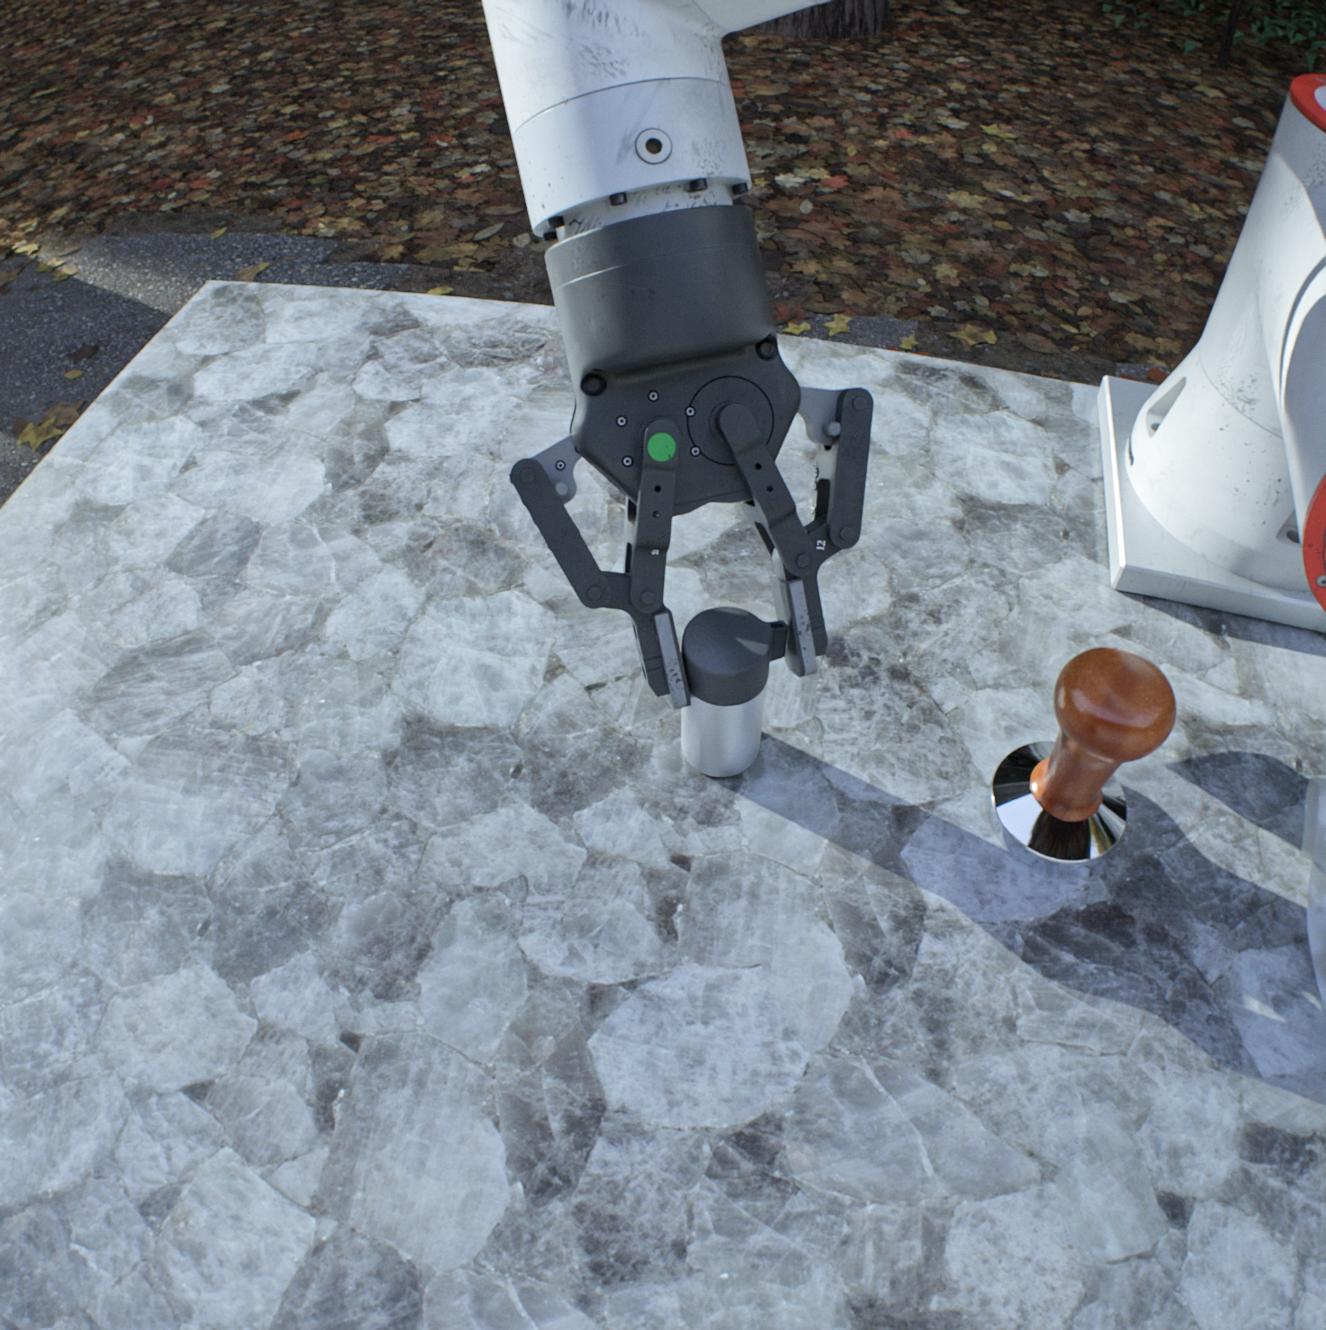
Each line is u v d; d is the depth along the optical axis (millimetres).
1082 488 529
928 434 557
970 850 398
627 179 305
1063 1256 302
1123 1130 327
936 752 427
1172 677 449
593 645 467
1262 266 374
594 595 359
